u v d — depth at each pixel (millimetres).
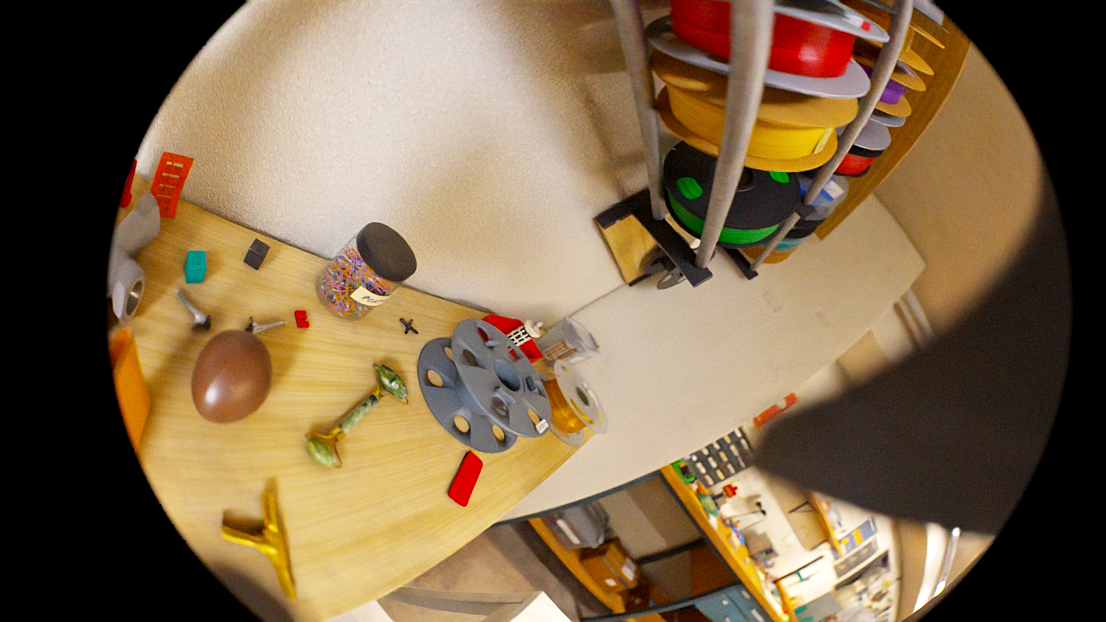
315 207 217
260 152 118
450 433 295
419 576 533
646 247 735
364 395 221
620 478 834
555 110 281
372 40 106
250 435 89
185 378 51
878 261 768
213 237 103
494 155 305
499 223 425
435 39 139
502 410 425
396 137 214
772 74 122
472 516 227
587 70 241
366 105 163
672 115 244
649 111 249
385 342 293
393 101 176
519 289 656
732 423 799
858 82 105
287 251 200
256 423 100
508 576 823
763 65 99
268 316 154
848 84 107
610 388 914
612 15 175
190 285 73
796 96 152
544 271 638
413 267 274
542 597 241
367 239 220
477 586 664
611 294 984
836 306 790
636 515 1438
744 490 1327
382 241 242
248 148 104
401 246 272
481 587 671
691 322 903
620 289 980
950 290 591
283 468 100
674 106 228
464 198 344
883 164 390
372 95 157
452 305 500
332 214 241
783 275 861
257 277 153
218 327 97
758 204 336
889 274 745
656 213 476
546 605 229
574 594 960
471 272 503
